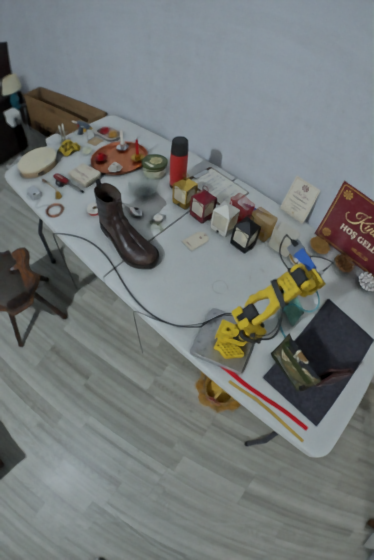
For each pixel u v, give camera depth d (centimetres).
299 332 92.9
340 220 104.9
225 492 125.0
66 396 144.5
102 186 96.3
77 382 149.2
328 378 75.9
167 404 147.9
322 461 134.0
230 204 106.4
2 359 149.9
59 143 138.7
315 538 108.7
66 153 131.4
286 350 76.9
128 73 130.0
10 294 121.8
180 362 160.4
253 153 118.4
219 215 104.6
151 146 138.7
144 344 164.1
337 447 138.0
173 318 92.5
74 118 160.7
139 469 128.7
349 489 124.0
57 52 150.5
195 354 85.9
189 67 106.3
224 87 103.8
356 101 73.2
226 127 118.2
